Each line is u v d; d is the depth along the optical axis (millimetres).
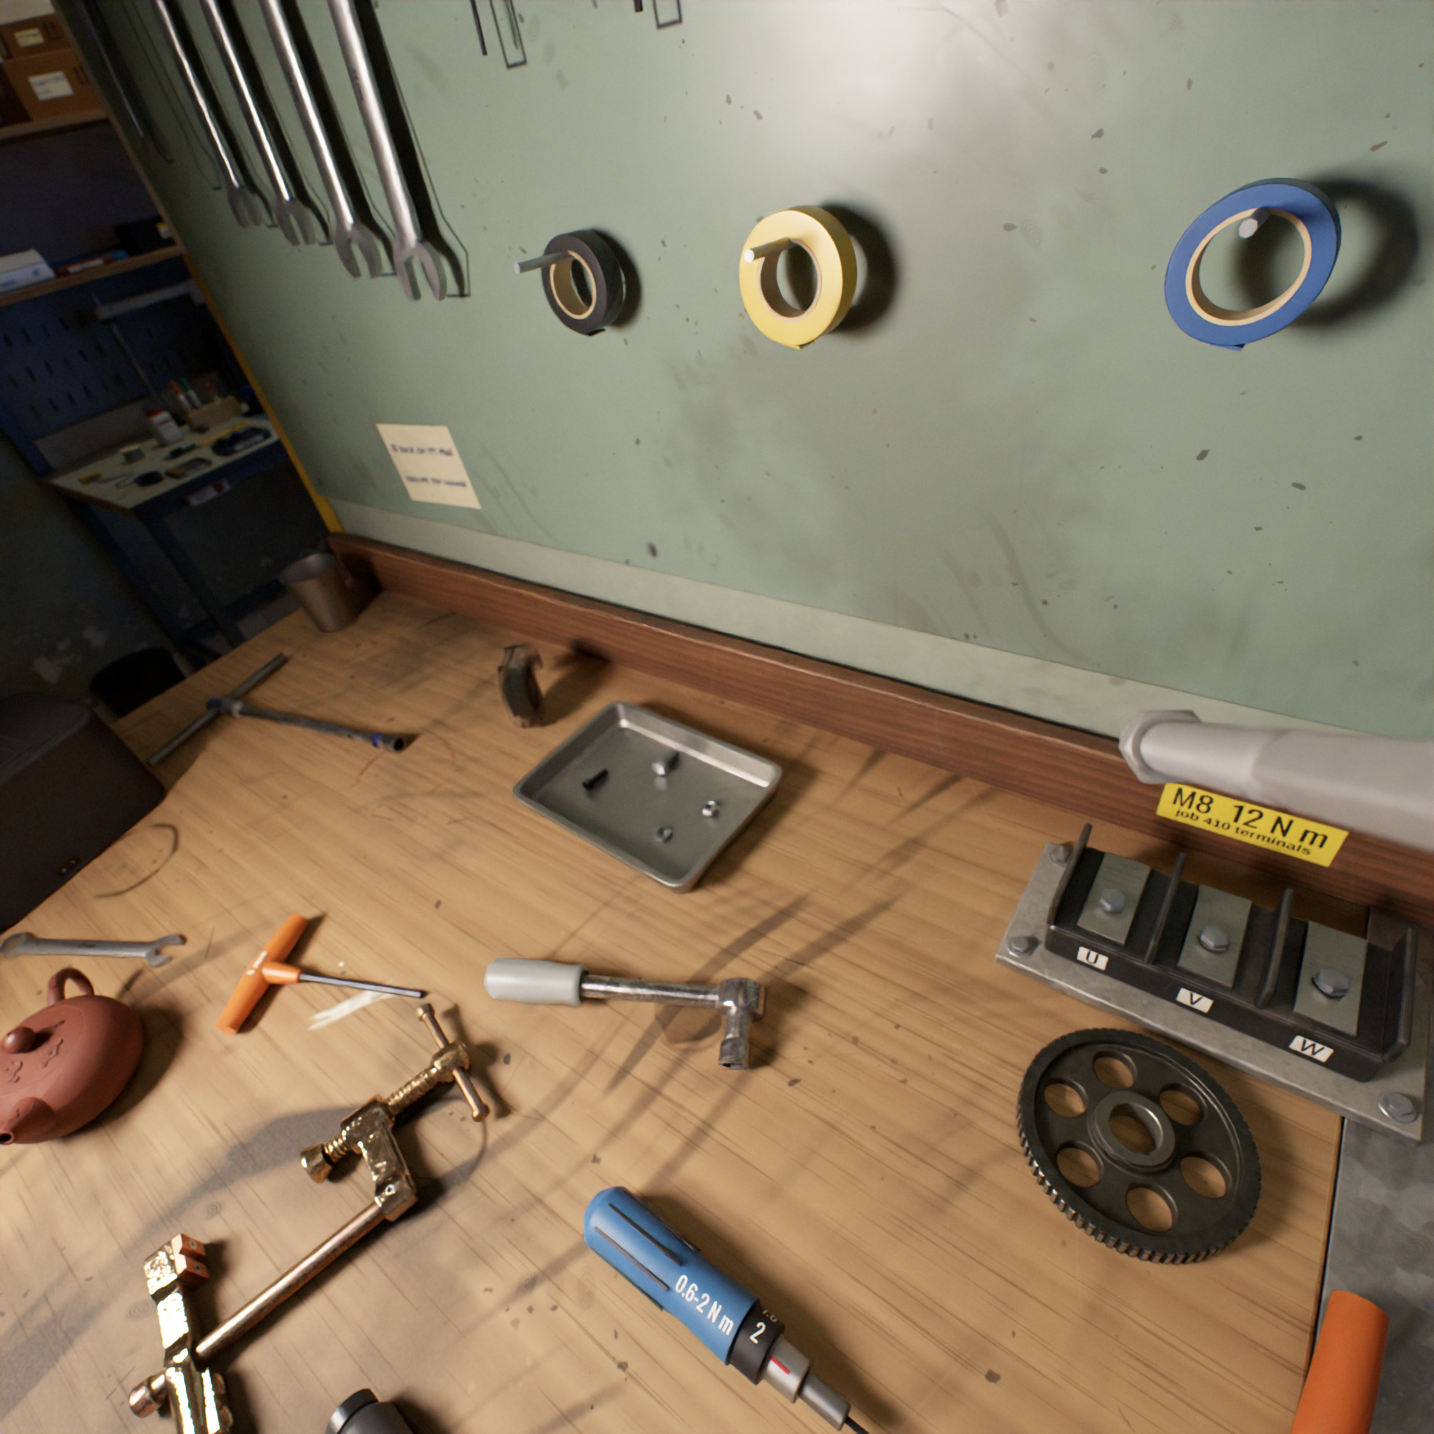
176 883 702
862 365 474
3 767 683
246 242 770
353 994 578
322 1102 516
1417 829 79
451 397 733
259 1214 468
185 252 886
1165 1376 347
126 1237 472
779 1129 454
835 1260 401
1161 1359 351
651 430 610
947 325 431
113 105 757
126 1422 399
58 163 2135
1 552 2270
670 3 411
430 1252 436
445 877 651
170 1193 487
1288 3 287
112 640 2558
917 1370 363
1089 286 380
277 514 2871
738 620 723
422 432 796
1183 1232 377
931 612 562
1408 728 421
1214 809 513
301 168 656
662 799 673
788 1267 402
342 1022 561
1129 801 551
